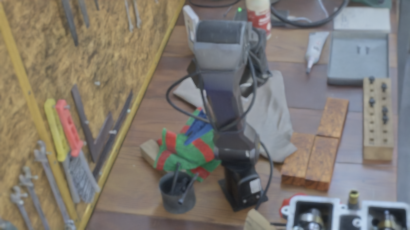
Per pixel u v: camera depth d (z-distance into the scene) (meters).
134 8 1.555
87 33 1.300
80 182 1.248
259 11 1.708
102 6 1.365
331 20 1.820
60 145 1.184
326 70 1.654
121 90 1.508
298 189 1.365
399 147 2.634
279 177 1.396
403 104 2.825
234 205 1.345
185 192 1.310
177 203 1.327
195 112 1.507
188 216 1.342
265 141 1.477
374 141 1.390
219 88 1.103
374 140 1.393
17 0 1.026
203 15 1.908
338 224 1.158
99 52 1.366
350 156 1.420
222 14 1.901
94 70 1.347
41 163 1.145
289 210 1.162
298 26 1.804
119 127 1.507
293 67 1.678
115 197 1.403
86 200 1.285
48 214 1.184
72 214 1.280
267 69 1.370
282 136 1.478
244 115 1.158
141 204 1.380
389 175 1.366
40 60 1.116
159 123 1.569
